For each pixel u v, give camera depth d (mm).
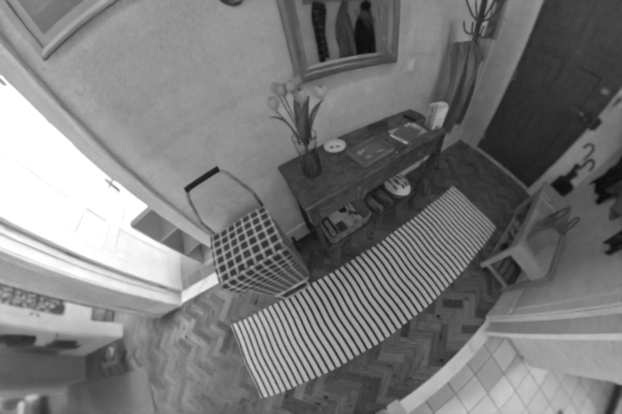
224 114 529
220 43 348
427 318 949
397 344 907
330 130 832
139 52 239
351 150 772
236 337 1081
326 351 961
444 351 794
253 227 744
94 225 699
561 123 618
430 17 491
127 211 1080
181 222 729
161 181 553
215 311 1224
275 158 798
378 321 1011
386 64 655
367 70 648
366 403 726
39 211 326
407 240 1277
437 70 800
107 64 202
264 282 841
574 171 576
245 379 905
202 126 514
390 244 1290
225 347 1051
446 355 775
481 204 1294
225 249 709
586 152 490
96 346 948
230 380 901
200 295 1318
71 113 201
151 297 990
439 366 749
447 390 640
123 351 1011
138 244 1079
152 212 1048
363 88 720
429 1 417
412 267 1161
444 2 426
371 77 686
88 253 585
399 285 1113
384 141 758
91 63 171
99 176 836
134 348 1038
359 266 1247
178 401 777
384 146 762
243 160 715
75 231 536
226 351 1033
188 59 334
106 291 662
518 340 570
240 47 386
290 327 1088
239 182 682
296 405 777
